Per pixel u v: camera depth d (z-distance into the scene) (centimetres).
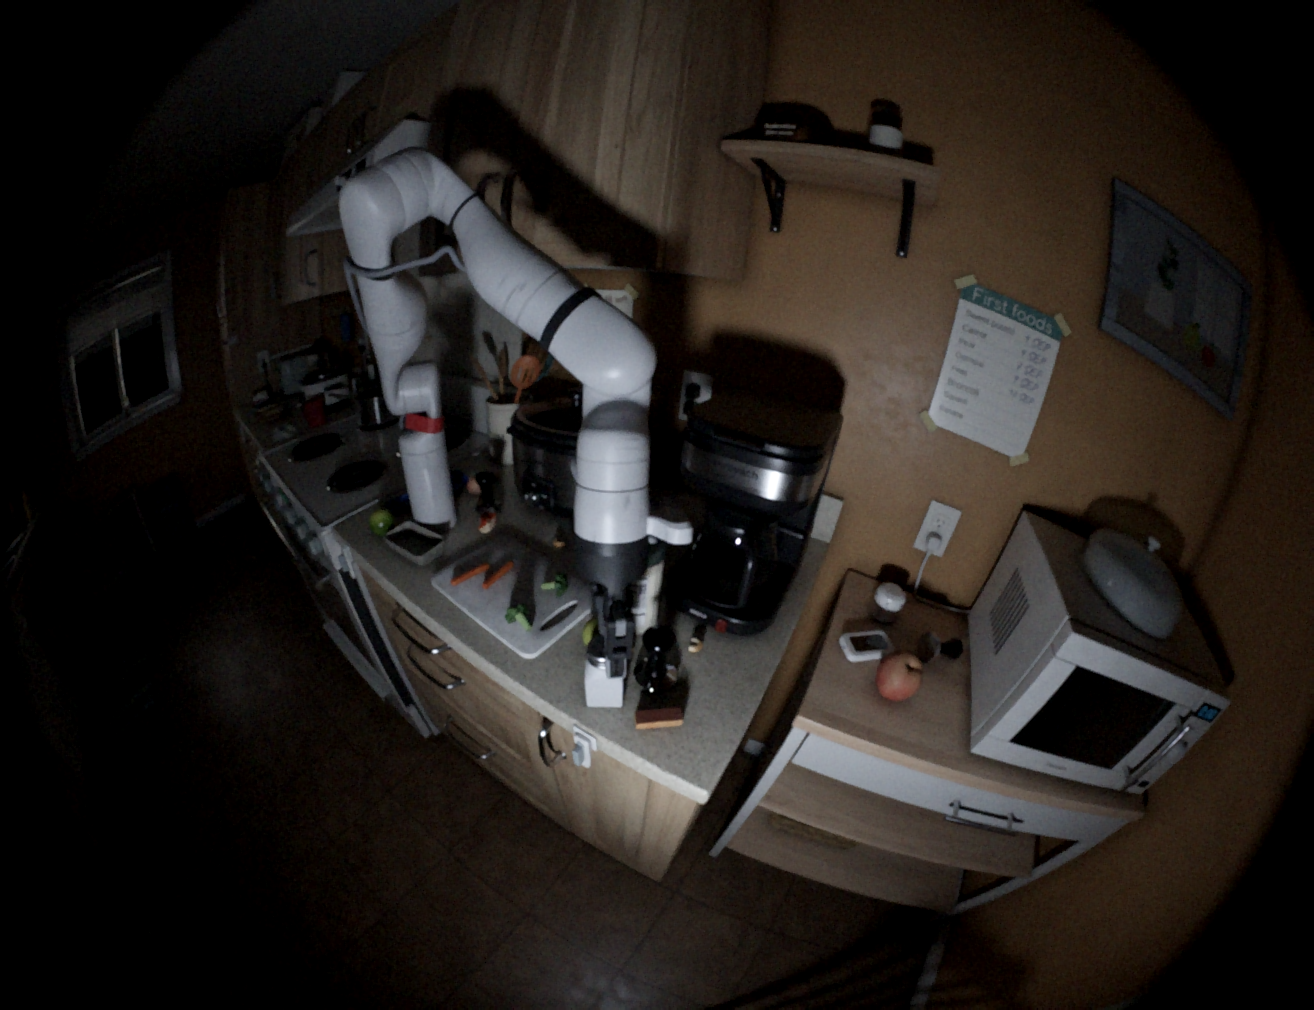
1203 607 36.9
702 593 65.7
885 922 79.1
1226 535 32.6
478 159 53.2
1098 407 50.1
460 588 64.8
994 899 60.1
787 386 81.6
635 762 46.0
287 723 108.4
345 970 43.1
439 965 58.1
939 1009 39.8
